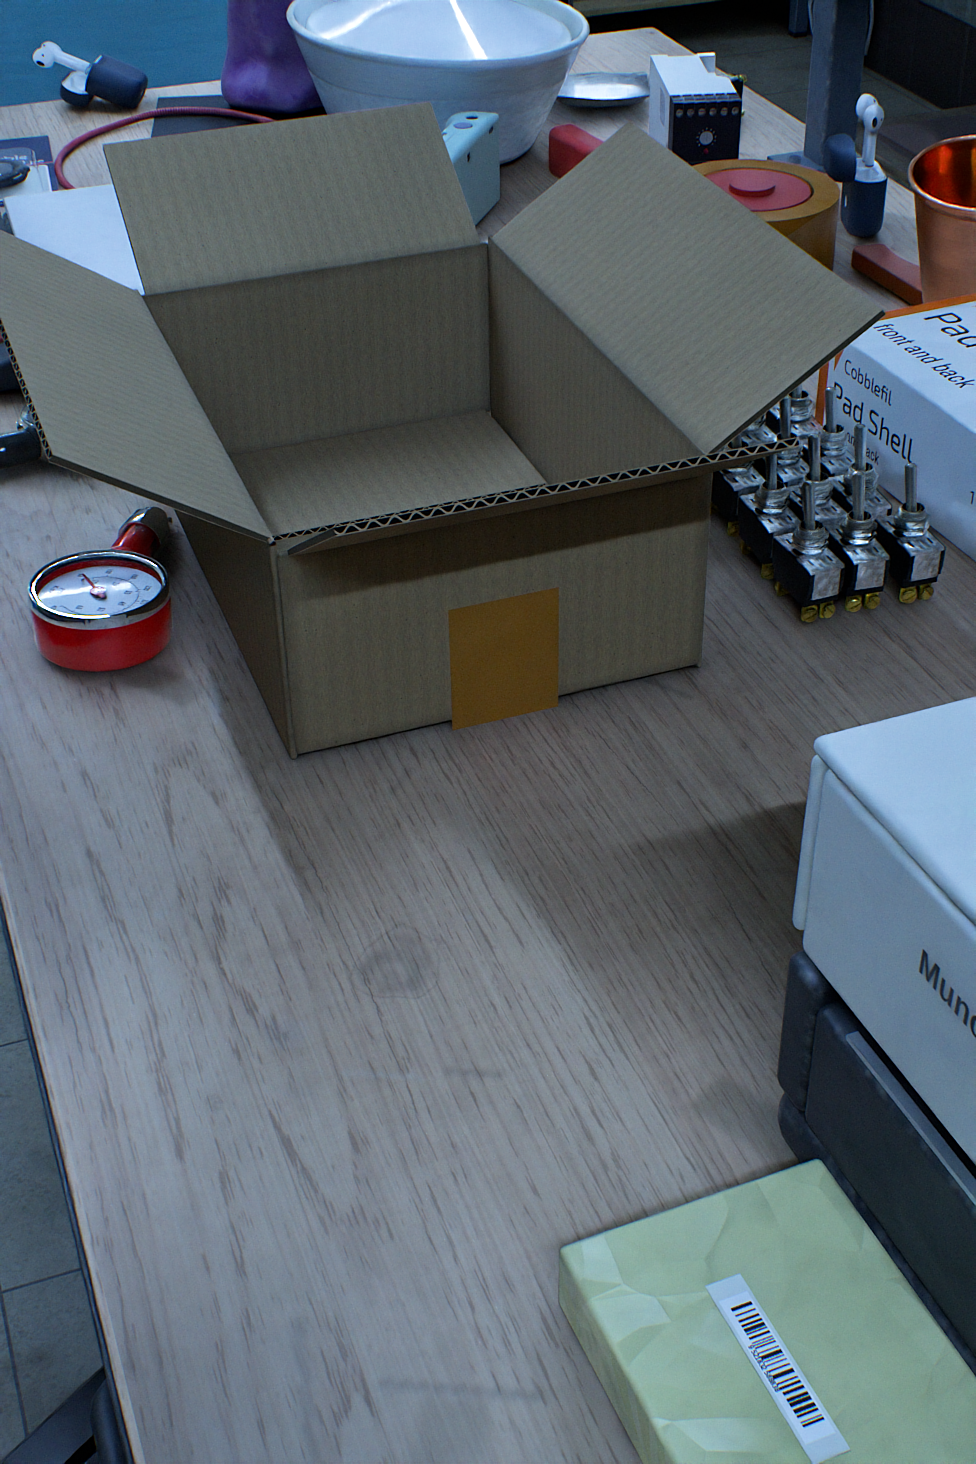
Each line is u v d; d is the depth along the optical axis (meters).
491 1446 0.515
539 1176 0.592
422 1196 0.586
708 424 0.770
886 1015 0.504
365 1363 0.537
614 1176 0.591
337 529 0.624
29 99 1.720
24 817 0.743
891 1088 0.515
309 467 0.960
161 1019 0.650
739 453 0.665
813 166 1.319
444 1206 0.582
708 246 0.842
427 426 0.996
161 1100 0.620
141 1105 0.618
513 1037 0.641
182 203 0.933
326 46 1.256
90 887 0.708
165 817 0.741
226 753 0.775
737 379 0.776
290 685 0.745
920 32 4.150
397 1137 0.605
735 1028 0.643
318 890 0.704
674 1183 0.588
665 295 0.839
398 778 0.760
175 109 1.425
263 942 0.681
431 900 0.699
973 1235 0.487
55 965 0.673
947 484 0.894
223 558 0.819
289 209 0.943
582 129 1.265
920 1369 0.503
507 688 0.783
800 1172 0.558
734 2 4.860
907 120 3.600
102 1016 0.652
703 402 0.780
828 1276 0.527
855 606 0.852
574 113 1.433
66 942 0.683
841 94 1.293
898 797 0.485
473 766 0.765
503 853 0.720
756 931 0.683
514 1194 0.586
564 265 0.899
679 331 0.818
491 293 0.969
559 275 0.897
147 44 1.856
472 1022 0.647
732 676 0.815
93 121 1.434
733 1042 0.638
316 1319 0.549
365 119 0.973
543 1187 0.588
